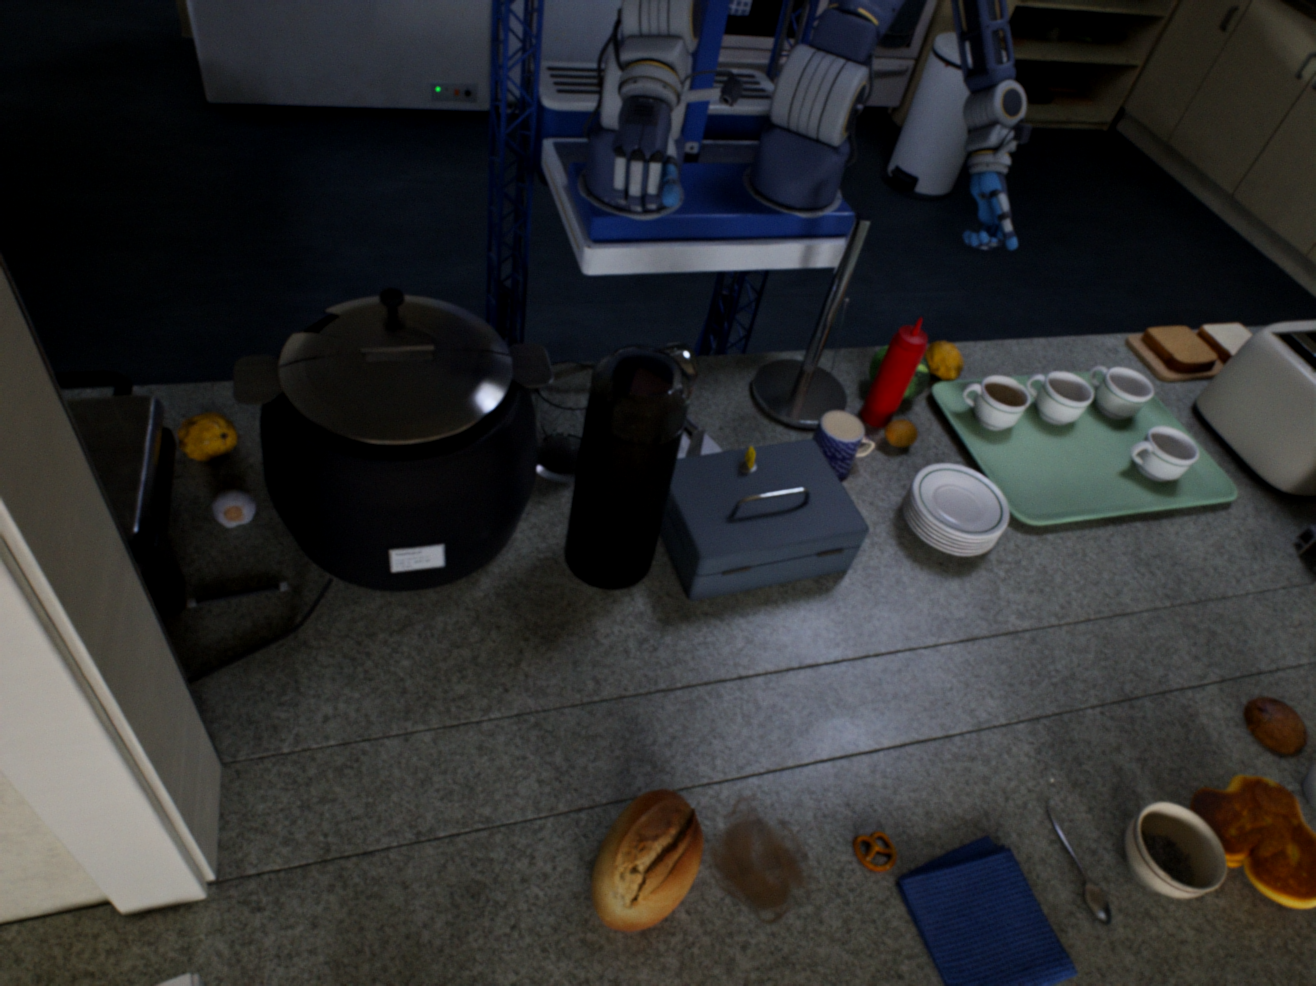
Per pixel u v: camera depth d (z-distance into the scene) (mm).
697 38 966
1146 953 979
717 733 1076
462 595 1151
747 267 1418
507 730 1037
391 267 3065
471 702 1054
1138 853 1004
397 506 986
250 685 1025
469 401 1002
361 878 906
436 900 903
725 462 1259
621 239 1339
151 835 747
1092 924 991
